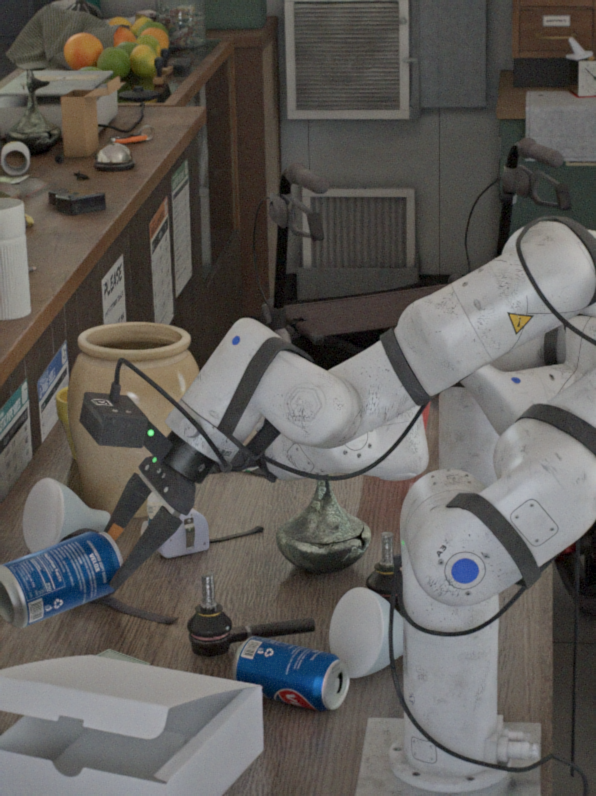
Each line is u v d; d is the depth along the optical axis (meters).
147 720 1.939
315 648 2.388
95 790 1.982
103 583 1.980
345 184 6.389
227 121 5.891
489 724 2.052
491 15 6.166
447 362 1.934
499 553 1.896
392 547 2.458
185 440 1.967
